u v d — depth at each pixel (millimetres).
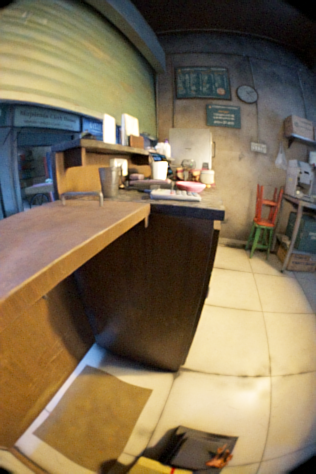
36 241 215
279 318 1002
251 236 2010
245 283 1474
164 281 518
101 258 574
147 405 564
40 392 396
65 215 341
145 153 904
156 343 677
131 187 680
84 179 649
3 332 319
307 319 897
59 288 565
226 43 1039
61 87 505
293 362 615
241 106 1491
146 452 296
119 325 710
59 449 219
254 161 1735
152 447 326
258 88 1271
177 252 464
